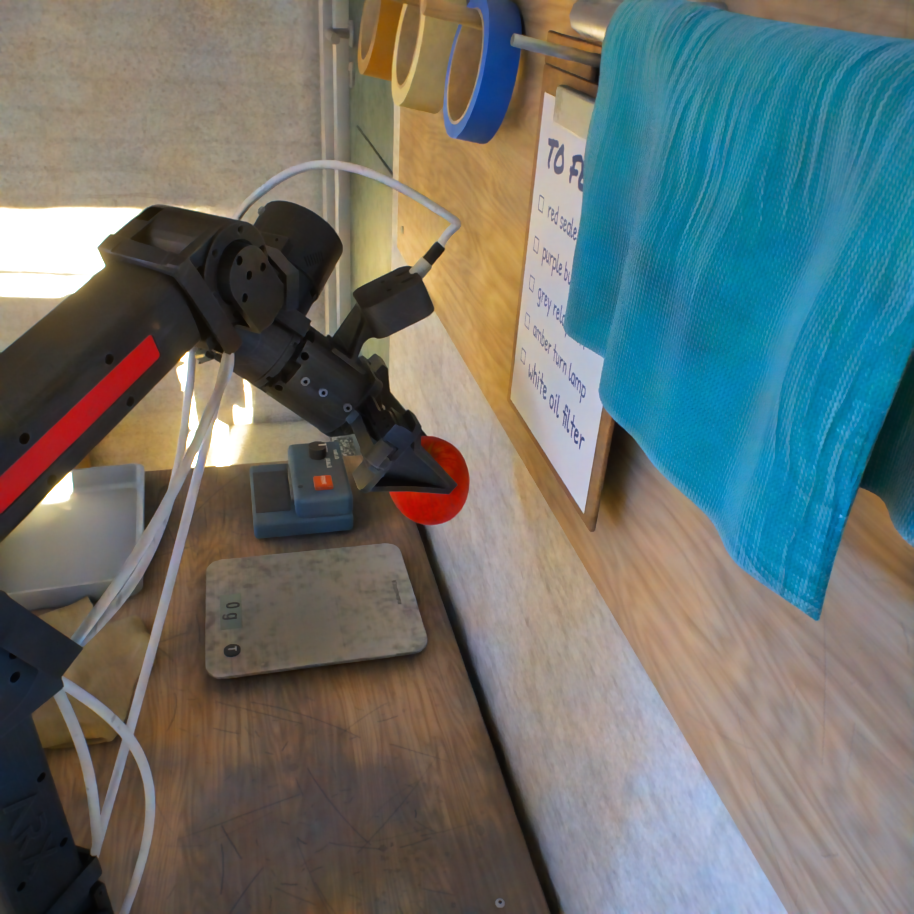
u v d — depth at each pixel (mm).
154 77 1971
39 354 435
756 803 391
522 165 636
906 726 296
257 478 1210
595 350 343
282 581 1036
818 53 204
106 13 1887
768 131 223
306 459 1203
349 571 1060
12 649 407
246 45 1982
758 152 228
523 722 805
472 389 895
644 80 286
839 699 329
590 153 321
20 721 443
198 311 492
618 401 301
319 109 2088
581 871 681
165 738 855
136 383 466
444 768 843
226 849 757
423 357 1124
